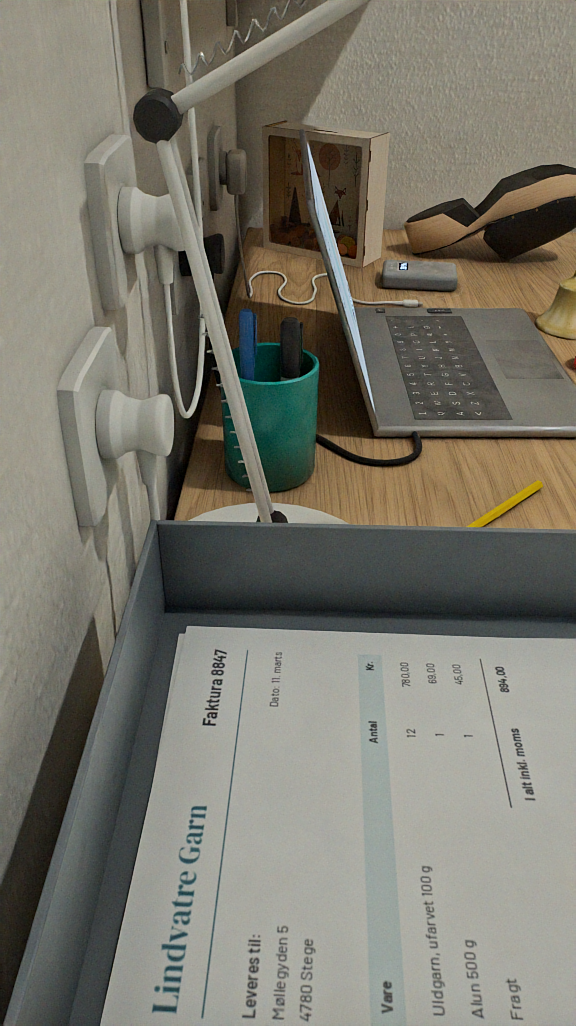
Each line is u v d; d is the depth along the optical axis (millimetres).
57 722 390
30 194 336
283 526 416
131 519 547
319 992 282
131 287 487
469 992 283
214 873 318
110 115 466
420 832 334
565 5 1144
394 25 1164
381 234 1170
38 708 361
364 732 377
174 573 436
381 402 777
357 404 799
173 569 434
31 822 355
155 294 615
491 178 1279
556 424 743
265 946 295
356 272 1133
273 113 1234
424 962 291
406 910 307
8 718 324
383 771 359
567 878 318
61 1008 265
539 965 290
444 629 437
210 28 904
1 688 316
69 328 395
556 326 946
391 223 1322
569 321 939
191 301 805
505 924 303
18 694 335
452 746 371
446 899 310
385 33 1170
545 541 417
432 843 330
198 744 370
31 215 338
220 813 341
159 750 368
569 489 675
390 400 781
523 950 295
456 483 681
